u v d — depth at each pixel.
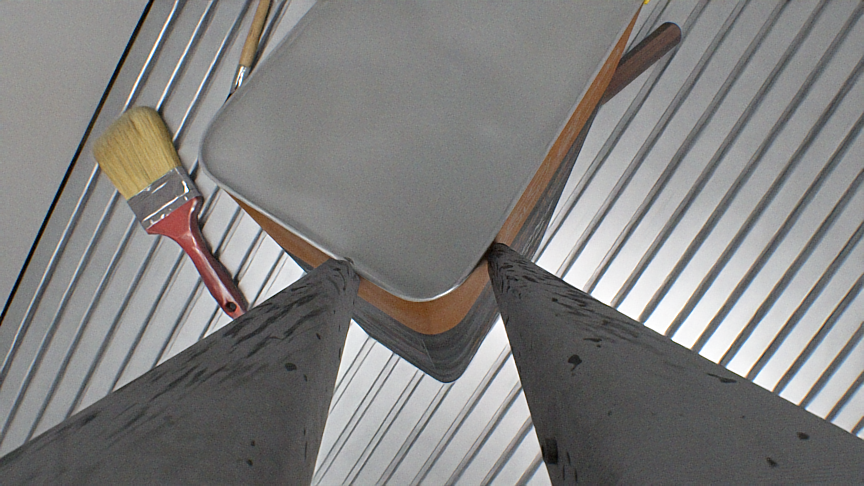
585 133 0.170
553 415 0.054
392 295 0.098
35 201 0.569
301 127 0.109
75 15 0.480
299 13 0.543
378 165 0.104
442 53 0.114
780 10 0.511
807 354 0.548
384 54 0.115
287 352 0.058
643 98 0.532
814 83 0.509
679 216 0.542
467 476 0.596
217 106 0.563
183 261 0.603
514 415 0.581
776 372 0.550
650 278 0.548
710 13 0.508
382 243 0.098
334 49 0.116
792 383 0.550
